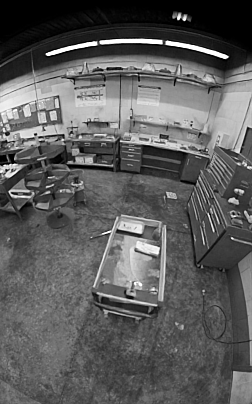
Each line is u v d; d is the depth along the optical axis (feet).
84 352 4.125
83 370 3.681
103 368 3.774
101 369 3.747
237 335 3.919
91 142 10.733
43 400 2.705
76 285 5.864
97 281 3.267
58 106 10.069
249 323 3.572
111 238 4.120
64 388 3.162
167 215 8.879
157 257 3.828
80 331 4.633
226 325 4.514
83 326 4.767
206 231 5.666
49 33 4.262
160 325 4.813
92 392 3.157
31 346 4.022
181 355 3.984
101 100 9.444
